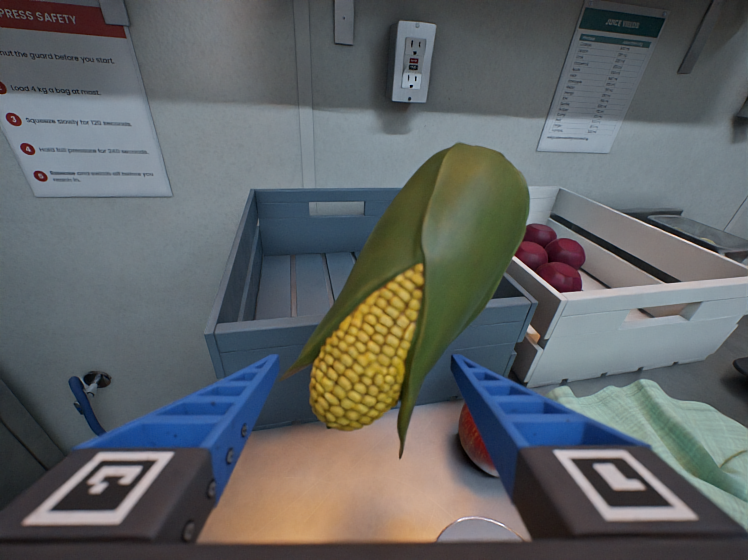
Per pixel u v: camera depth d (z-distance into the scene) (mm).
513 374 392
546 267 445
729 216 924
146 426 91
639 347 378
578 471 73
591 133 691
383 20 512
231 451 92
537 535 72
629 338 364
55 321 666
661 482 70
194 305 714
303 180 617
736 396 382
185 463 75
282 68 518
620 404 348
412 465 293
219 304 270
